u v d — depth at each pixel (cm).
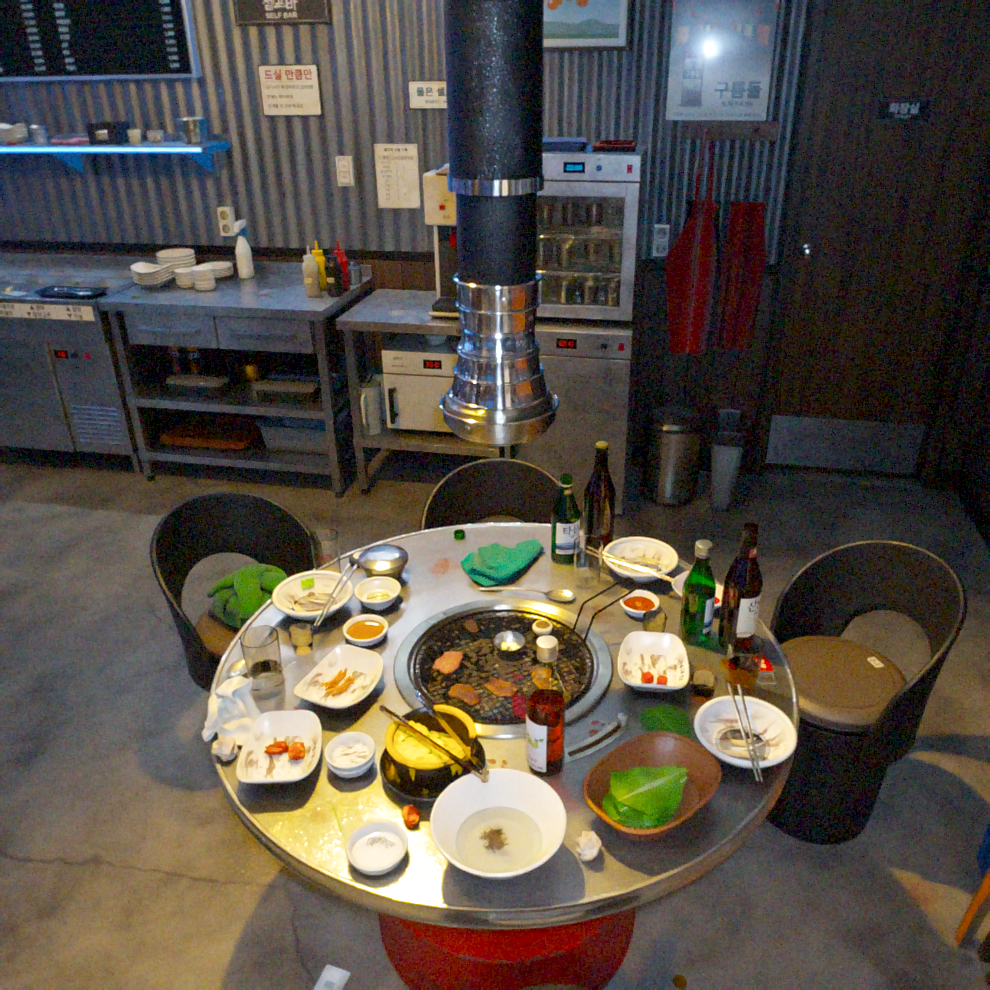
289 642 172.5
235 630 221.8
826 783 201.5
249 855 211.0
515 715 168.4
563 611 179.9
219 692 150.1
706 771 136.2
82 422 388.6
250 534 239.7
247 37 354.0
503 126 115.9
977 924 182.6
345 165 367.3
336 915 196.0
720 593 184.0
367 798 136.1
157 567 210.3
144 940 190.5
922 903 196.9
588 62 334.0
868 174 340.6
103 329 363.7
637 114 338.6
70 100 381.2
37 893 201.3
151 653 283.0
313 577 186.7
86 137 385.5
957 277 351.1
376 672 159.8
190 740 246.8
